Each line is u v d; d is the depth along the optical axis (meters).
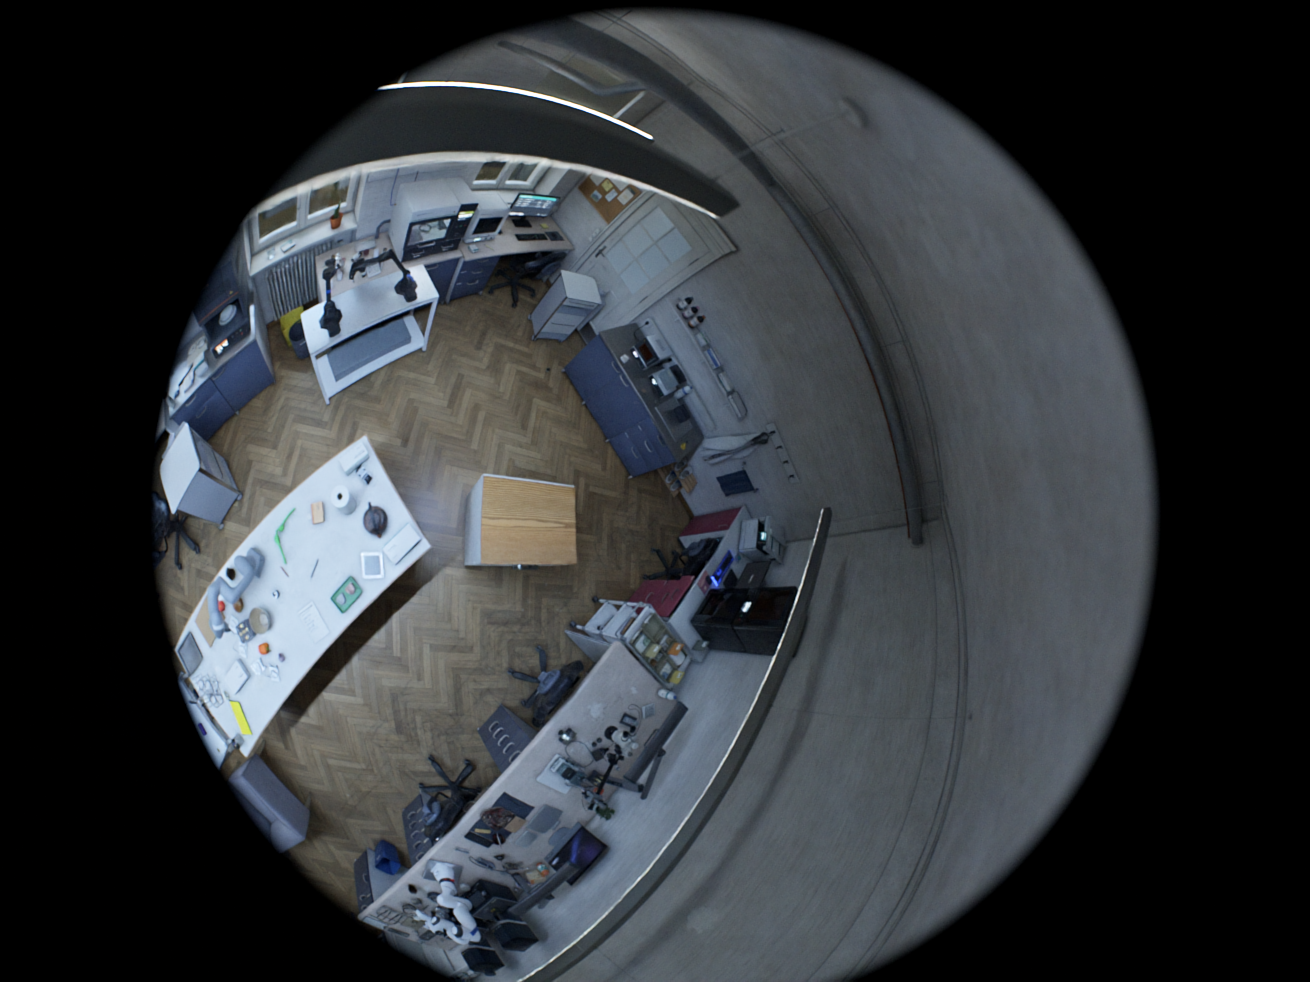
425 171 0.879
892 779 1.032
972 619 1.005
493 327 2.848
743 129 1.155
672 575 4.034
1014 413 0.355
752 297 2.403
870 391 2.308
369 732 1.408
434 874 0.690
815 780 1.367
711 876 1.018
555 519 2.338
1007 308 0.212
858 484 2.907
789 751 1.680
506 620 2.628
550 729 1.804
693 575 3.307
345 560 1.183
